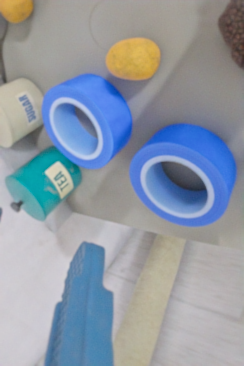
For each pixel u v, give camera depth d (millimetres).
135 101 263
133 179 279
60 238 542
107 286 639
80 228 594
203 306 501
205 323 465
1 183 415
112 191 400
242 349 390
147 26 199
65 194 392
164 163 297
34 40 281
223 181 210
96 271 89
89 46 246
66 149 318
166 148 224
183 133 228
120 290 615
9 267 435
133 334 416
